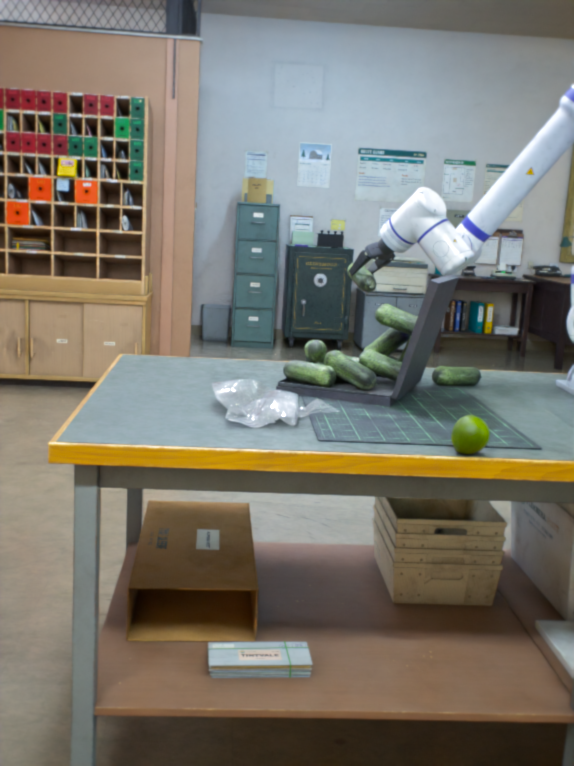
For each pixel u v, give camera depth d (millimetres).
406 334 2168
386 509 2347
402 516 2524
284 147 8252
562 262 8643
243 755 1969
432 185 8412
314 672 1884
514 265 8595
